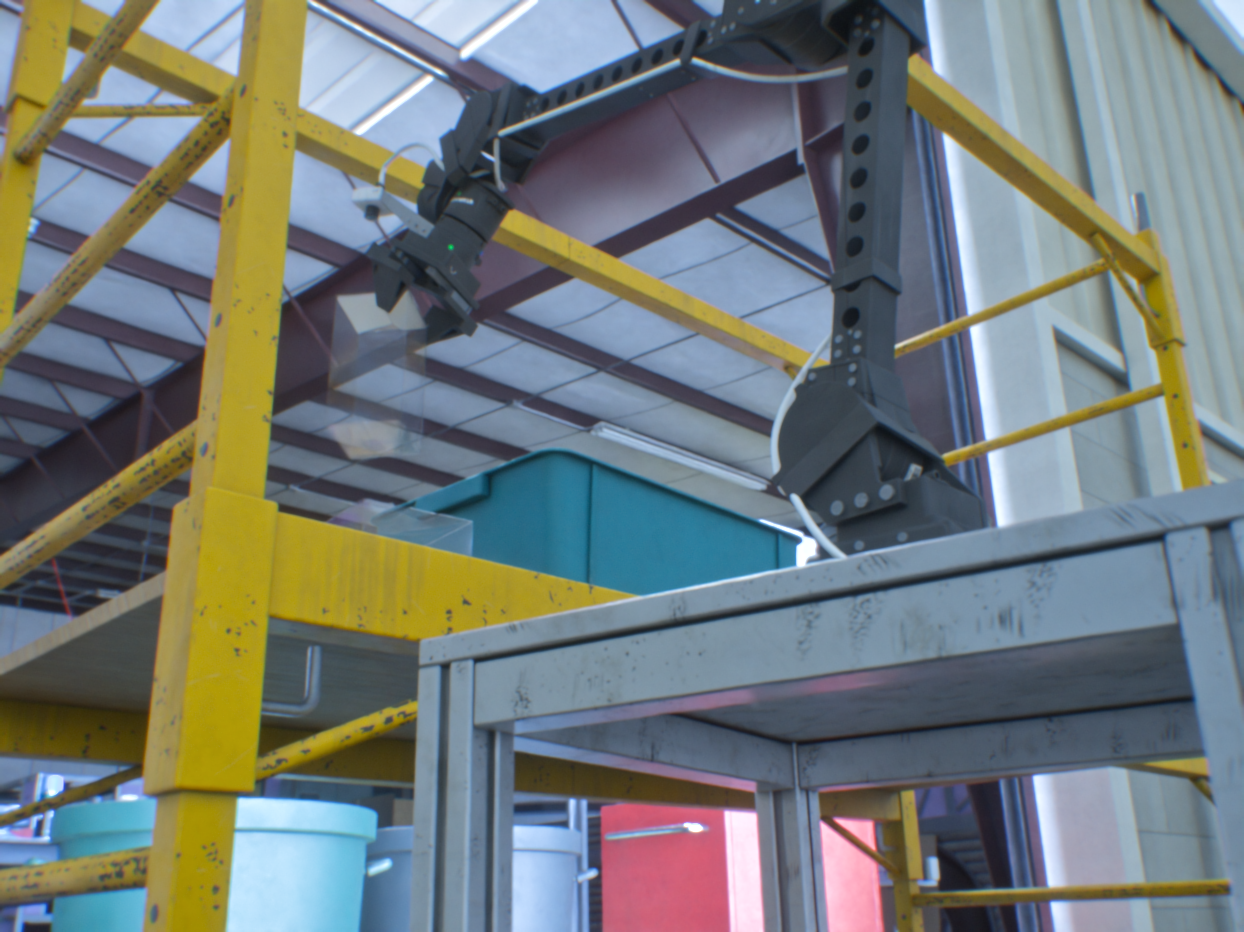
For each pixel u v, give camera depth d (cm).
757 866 304.5
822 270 847.5
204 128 98.9
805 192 755.8
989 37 401.0
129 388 1143.6
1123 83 509.2
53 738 134.1
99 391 1116.8
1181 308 471.5
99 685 125.4
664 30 617.8
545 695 62.3
